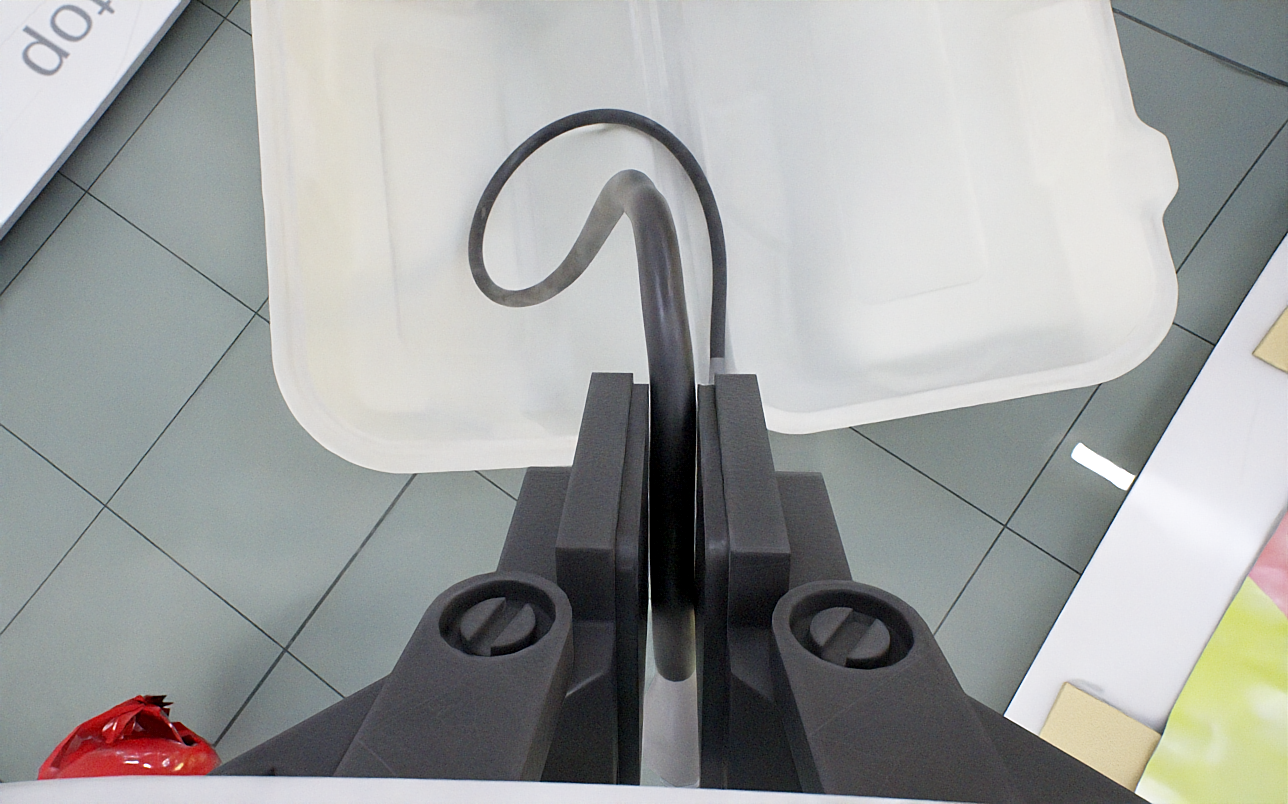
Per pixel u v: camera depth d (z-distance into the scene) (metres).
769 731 0.074
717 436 0.098
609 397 0.105
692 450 0.109
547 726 0.067
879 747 0.062
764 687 0.074
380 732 0.064
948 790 0.059
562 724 0.074
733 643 0.079
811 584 0.077
